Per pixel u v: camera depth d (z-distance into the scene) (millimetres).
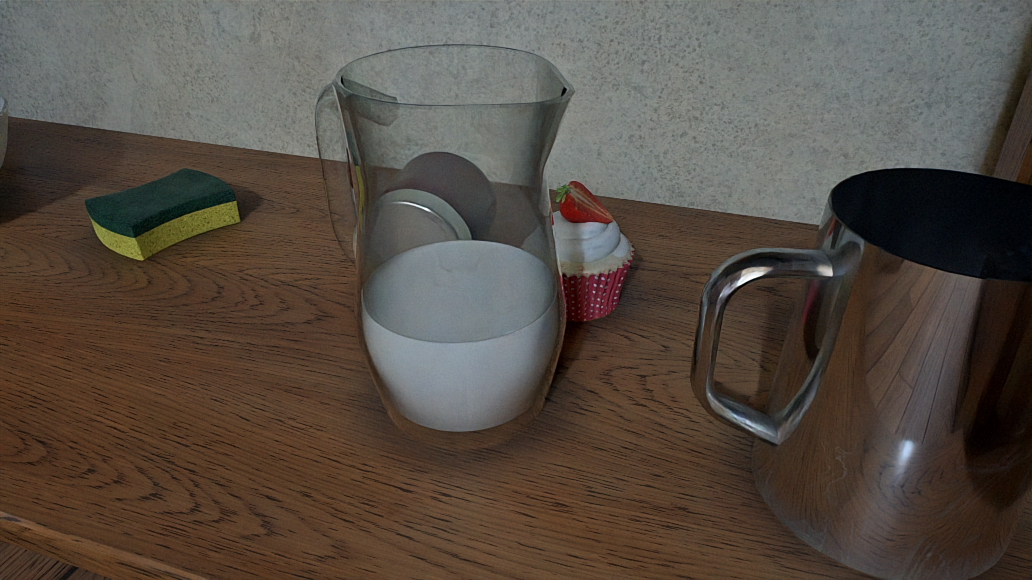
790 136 563
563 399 387
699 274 496
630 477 340
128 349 427
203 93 724
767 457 321
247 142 737
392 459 350
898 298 245
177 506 327
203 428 370
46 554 328
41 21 745
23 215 578
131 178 640
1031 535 311
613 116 600
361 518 320
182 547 308
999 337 235
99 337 437
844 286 262
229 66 698
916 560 283
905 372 252
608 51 575
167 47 710
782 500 312
